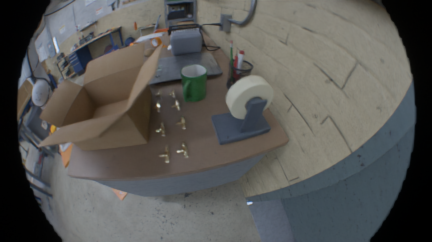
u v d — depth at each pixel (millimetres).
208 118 355
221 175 477
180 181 396
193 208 723
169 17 1361
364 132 108
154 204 697
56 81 1759
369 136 96
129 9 1892
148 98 356
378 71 62
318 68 203
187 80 330
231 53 368
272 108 411
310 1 140
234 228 626
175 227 599
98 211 483
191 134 317
